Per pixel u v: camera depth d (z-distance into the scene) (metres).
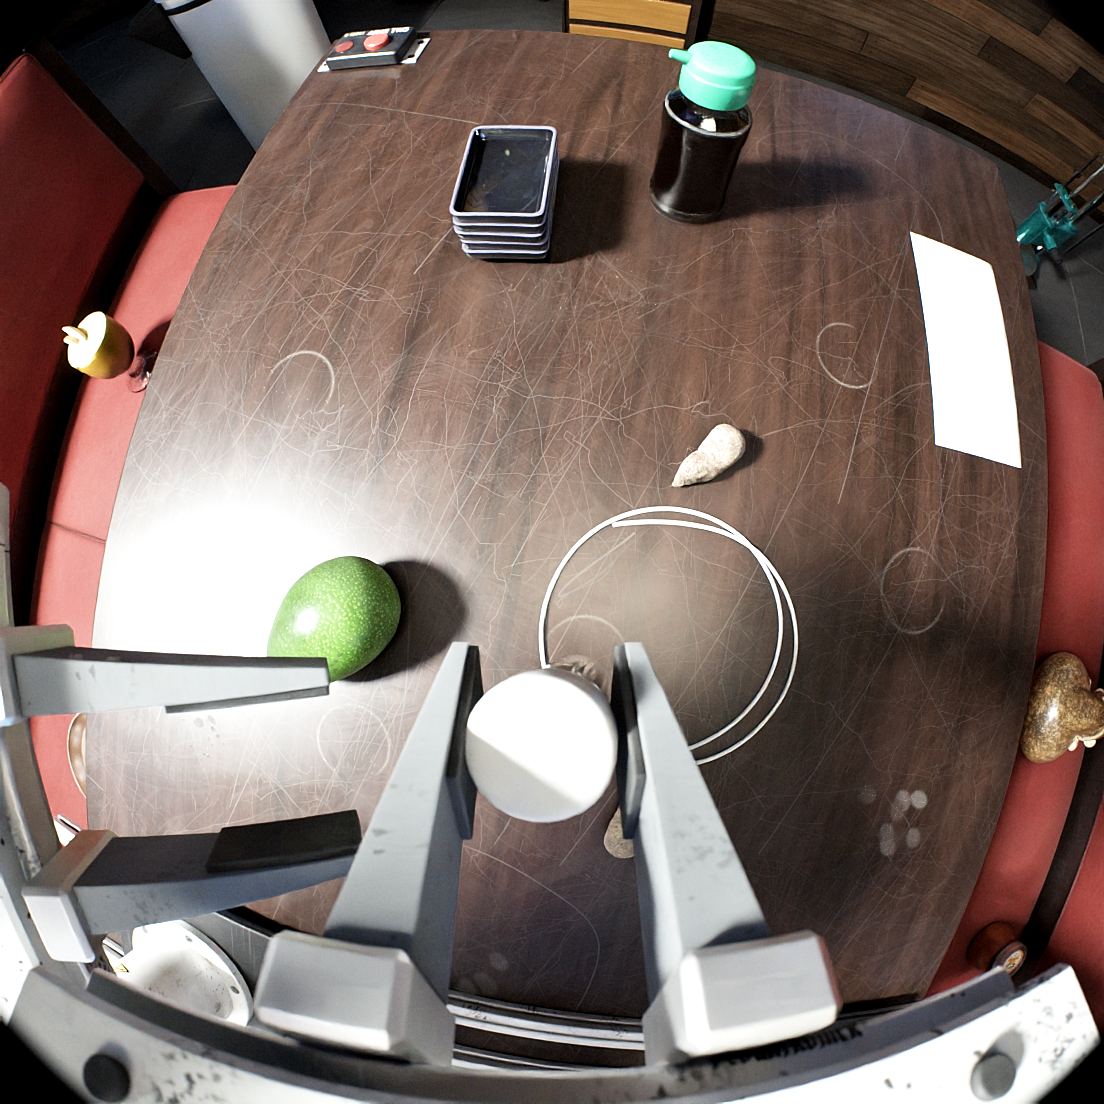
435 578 0.346
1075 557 0.610
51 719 0.615
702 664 0.337
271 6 0.696
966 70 0.939
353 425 0.358
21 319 0.491
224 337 0.370
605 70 0.394
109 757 0.335
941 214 0.373
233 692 0.081
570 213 0.374
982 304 0.361
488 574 0.346
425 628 0.343
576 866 0.324
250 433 0.360
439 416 0.357
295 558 0.349
